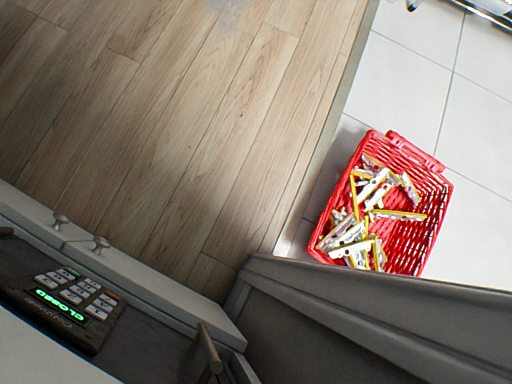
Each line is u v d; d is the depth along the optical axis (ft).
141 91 2.957
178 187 2.715
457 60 3.119
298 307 1.297
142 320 1.270
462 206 2.683
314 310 1.166
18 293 0.796
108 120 2.875
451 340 0.608
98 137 2.830
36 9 3.217
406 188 2.513
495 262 2.543
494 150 2.839
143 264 2.298
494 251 2.570
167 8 3.225
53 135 2.831
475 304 0.612
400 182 2.434
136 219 2.638
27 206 1.900
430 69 3.081
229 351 1.376
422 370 0.620
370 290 0.965
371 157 2.629
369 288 0.976
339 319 0.991
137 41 3.109
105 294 1.236
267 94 2.965
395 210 2.628
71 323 0.799
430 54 3.132
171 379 0.847
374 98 2.973
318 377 1.013
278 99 2.953
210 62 3.050
